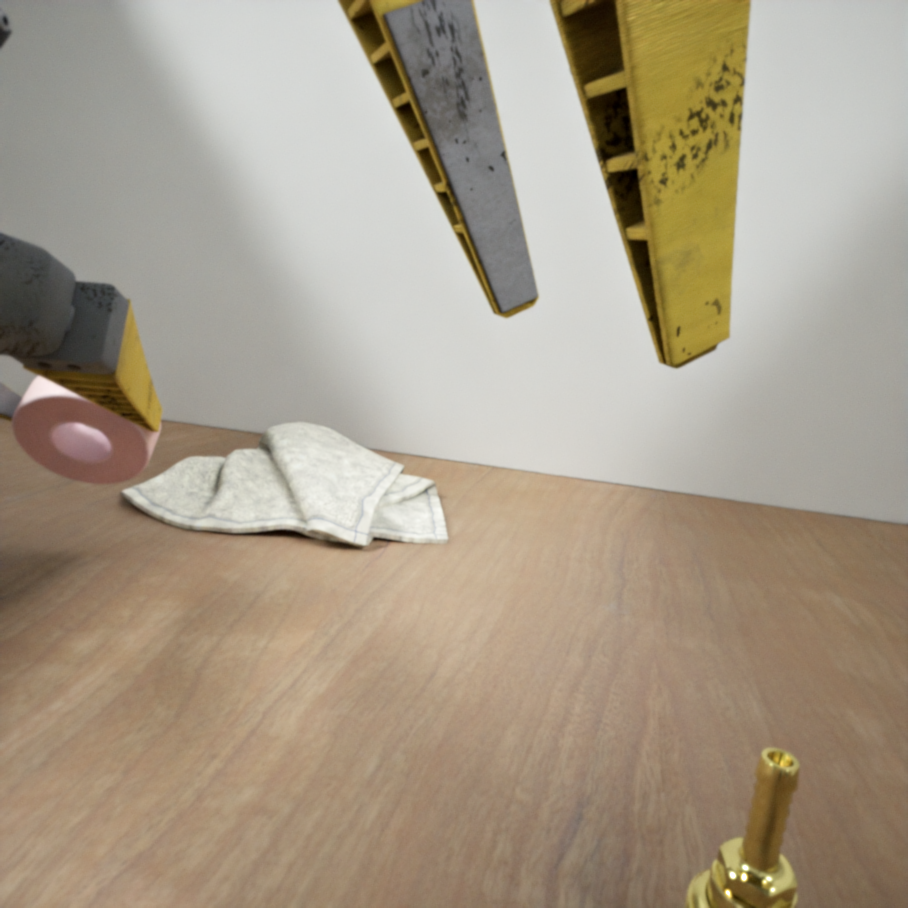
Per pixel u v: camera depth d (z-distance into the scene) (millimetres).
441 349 760
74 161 830
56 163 837
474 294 738
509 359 743
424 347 765
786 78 623
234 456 583
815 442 681
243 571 458
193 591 425
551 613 432
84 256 854
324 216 763
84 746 284
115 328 257
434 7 167
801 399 676
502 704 334
